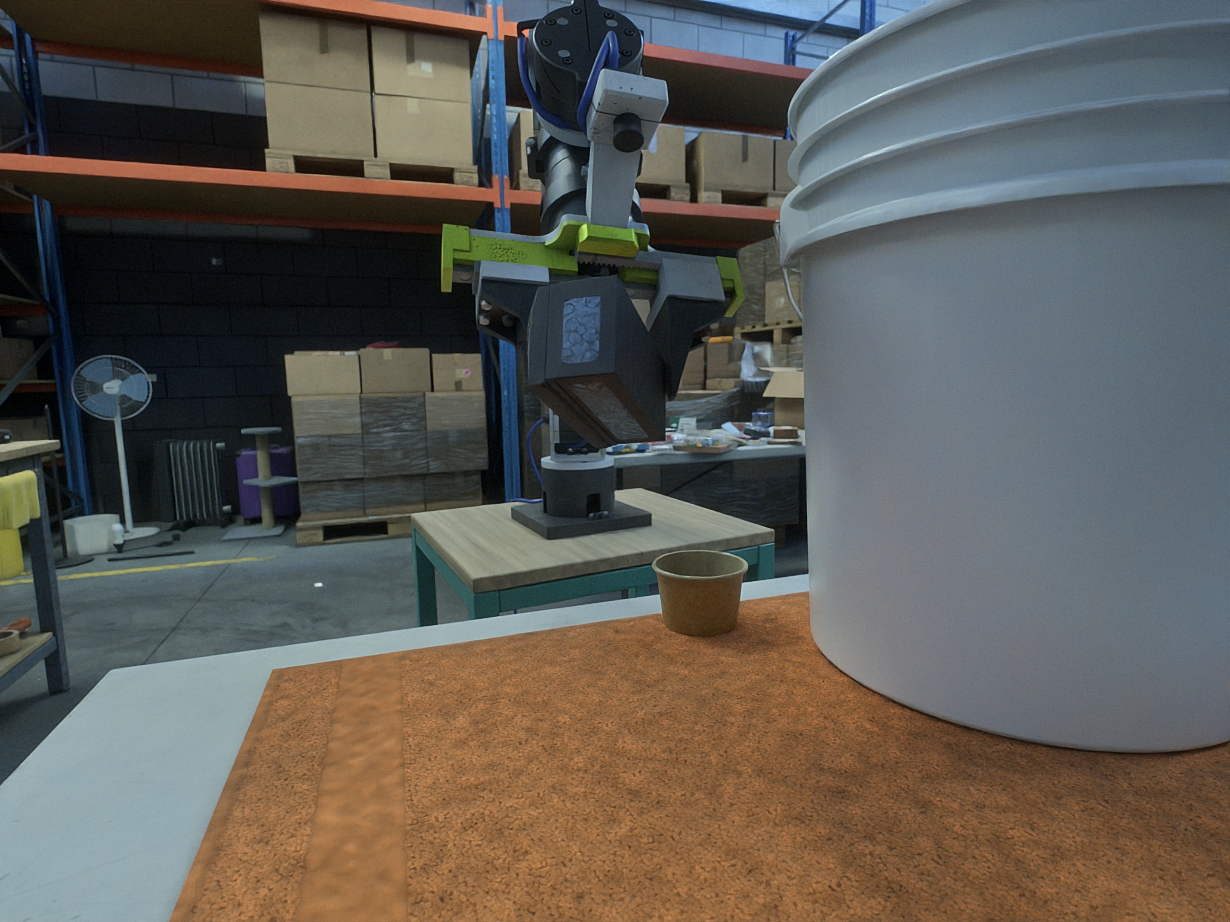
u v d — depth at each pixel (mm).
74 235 4528
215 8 3849
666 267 400
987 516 335
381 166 3992
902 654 376
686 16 5762
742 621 517
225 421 4950
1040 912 239
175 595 3206
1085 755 333
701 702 393
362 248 5128
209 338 4855
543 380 295
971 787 310
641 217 422
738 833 282
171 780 333
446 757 341
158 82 4582
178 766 345
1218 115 280
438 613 2906
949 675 358
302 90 3841
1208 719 330
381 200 4339
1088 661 326
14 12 3855
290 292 4995
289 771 332
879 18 6391
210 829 290
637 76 343
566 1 5417
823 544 432
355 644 496
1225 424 303
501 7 4063
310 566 3652
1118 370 302
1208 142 282
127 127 4554
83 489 4501
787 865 263
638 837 281
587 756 340
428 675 434
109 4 3789
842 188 376
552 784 318
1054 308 307
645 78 344
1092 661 325
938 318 336
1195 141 282
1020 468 323
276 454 4694
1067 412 311
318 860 271
